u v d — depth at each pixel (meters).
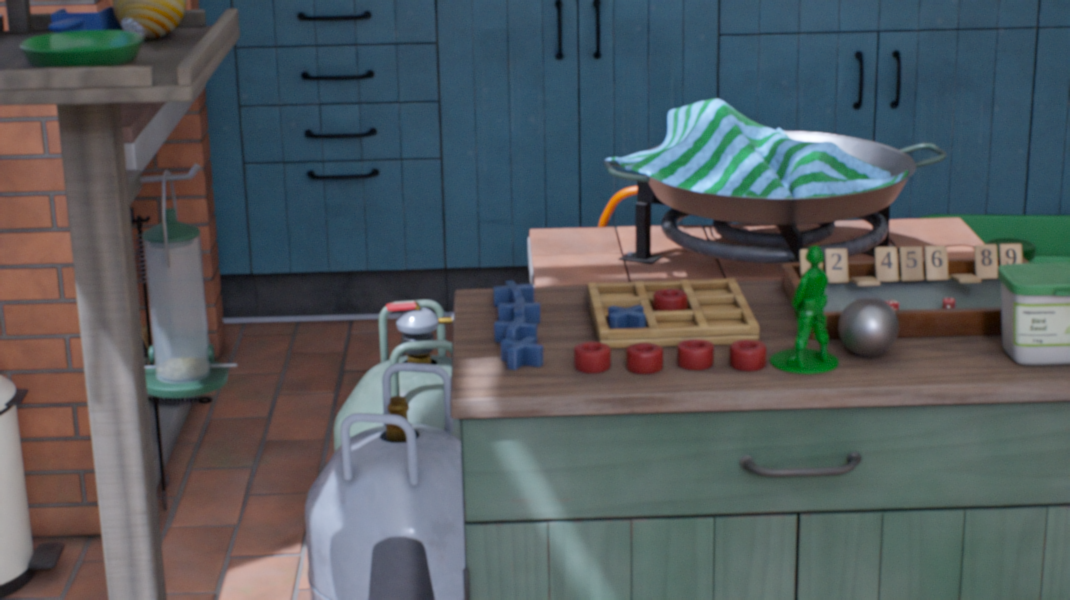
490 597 2.126
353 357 4.340
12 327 3.269
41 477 3.365
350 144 4.403
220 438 3.867
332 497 2.615
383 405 2.768
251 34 4.310
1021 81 4.406
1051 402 2.068
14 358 3.289
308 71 4.343
